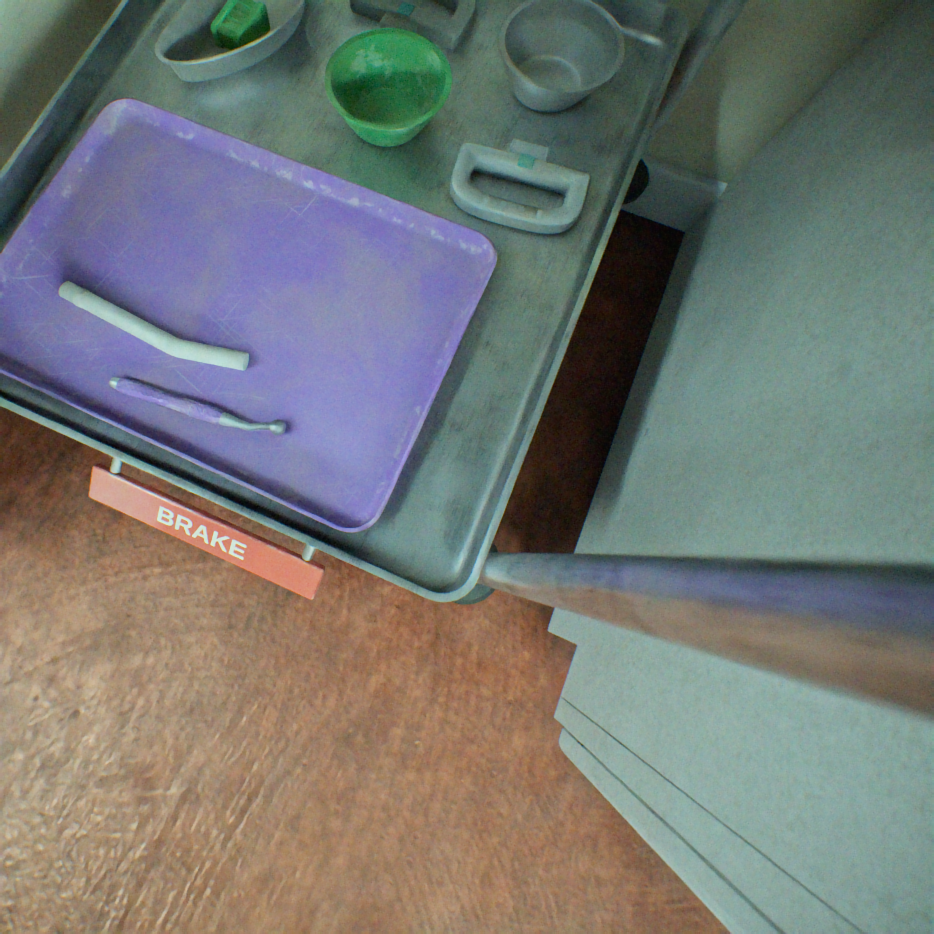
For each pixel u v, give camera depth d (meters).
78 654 0.640
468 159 0.471
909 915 0.192
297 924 0.574
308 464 0.420
